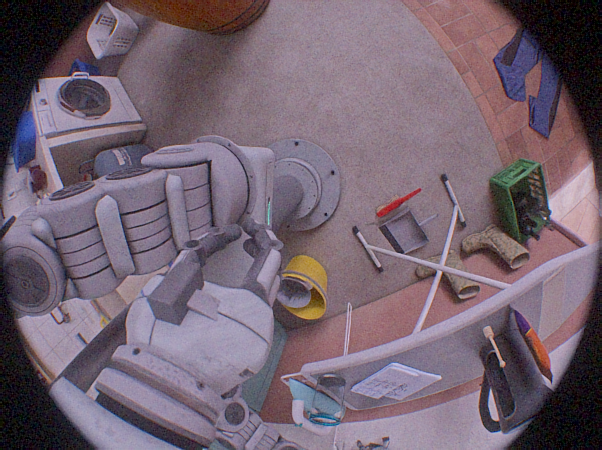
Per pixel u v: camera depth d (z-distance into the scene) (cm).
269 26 87.2
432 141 95.8
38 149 54.6
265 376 129.1
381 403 55.8
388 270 132.8
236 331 9.4
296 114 107.2
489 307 33.2
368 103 96.5
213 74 105.2
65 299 13.3
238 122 115.5
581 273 22.4
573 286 24.2
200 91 111.2
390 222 119.4
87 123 83.0
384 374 44.7
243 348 9.1
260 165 34.7
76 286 14.6
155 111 122.6
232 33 91.1
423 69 81.1
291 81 99.9
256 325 10.3
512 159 84.2
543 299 28.2
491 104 76.6
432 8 62.3
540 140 72.0
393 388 47.6
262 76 101.4
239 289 11.2
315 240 135.9
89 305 90.8
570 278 24.1
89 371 18.2
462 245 110.9
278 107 107.4
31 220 10.8
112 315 92.9
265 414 106.3
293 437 81.7
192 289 9.5
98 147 97.6
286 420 95.0
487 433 33.4
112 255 17.4
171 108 119.5
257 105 109.1
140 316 8.3
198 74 106.5
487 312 33.4
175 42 98.0
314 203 111.1
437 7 61.0
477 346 37.4
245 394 109.0
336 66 91.7
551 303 27.8
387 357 44.2
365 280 139.8
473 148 90.2
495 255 96.6
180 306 8.3
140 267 21.4
